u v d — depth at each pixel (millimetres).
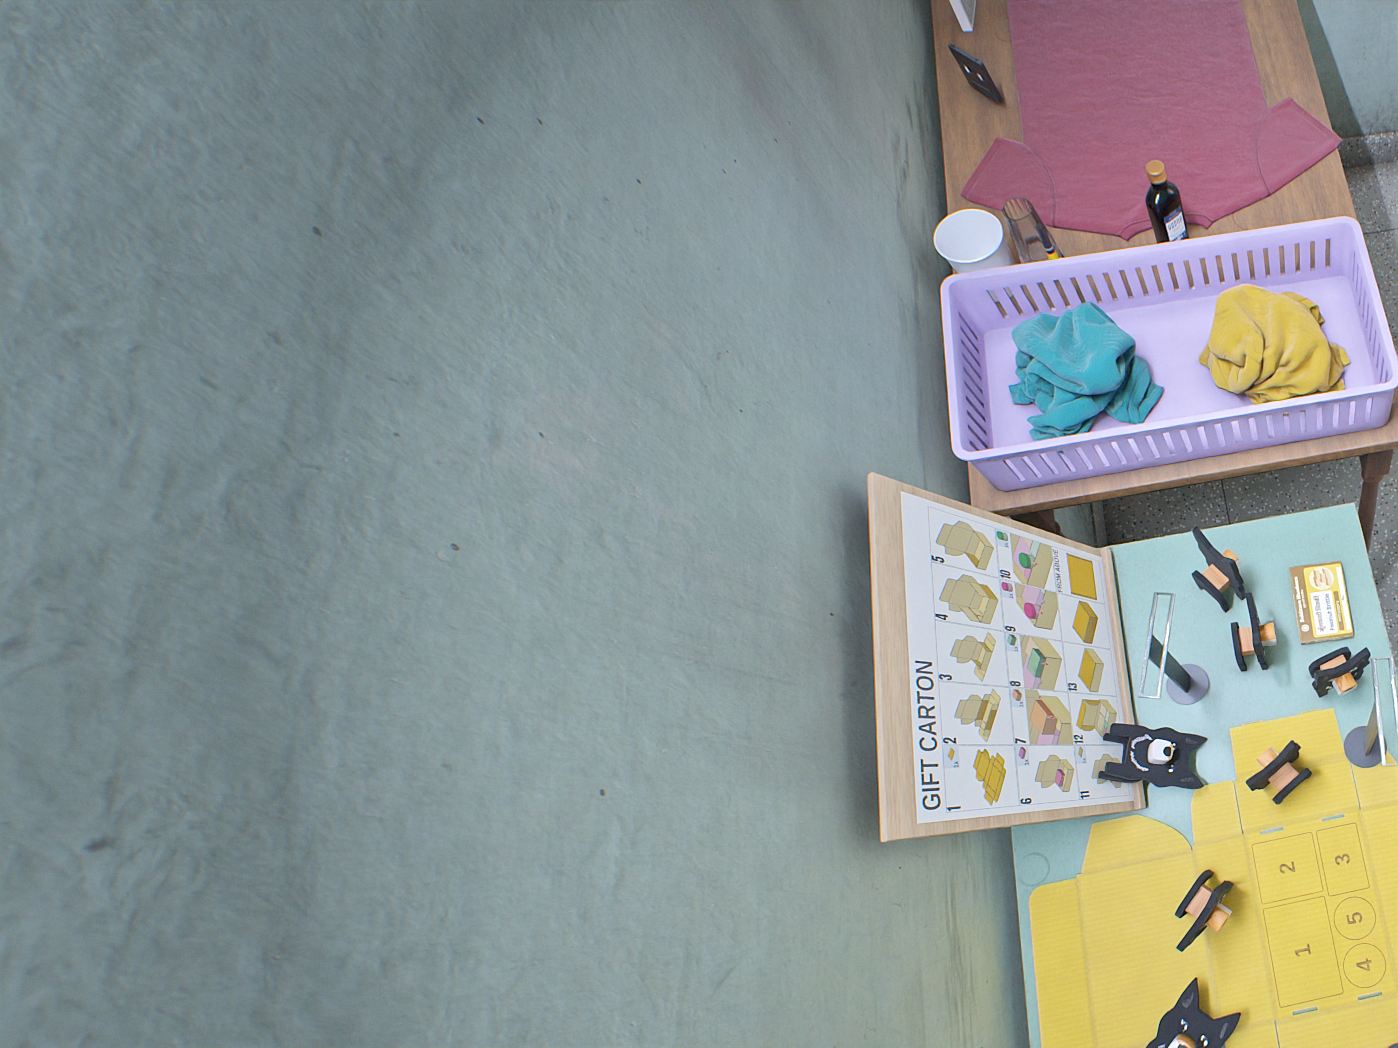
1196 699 942
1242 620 977
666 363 518
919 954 680
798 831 555
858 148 893
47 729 232
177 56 294
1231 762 922
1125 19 1233
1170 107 1177
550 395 425
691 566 504
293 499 302
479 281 397
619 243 498
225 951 260
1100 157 1145
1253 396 1008
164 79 289
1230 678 954
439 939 321
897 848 680
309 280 322
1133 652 962
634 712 438
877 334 845
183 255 284
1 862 219
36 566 236
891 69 1050
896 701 650
